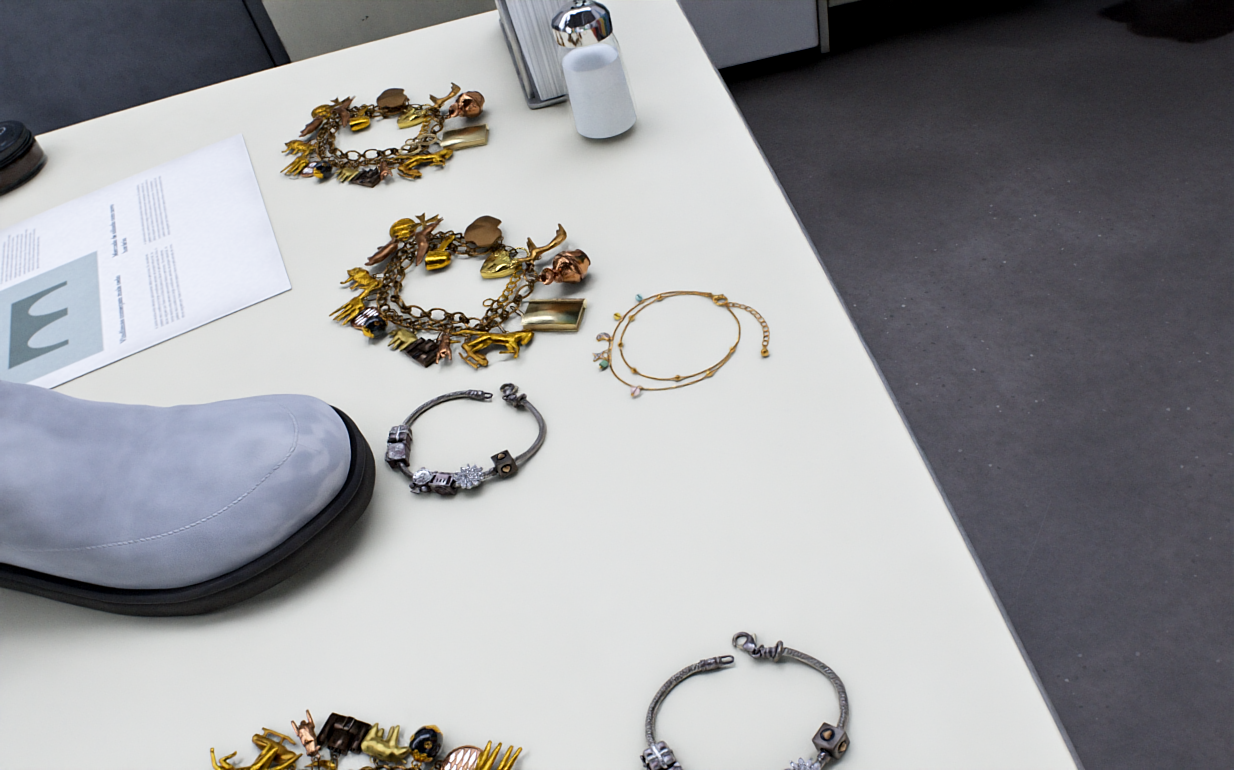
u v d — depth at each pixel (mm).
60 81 2331
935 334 1414
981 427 1286
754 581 369
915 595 352
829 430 411
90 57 2301
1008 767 304
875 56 1962
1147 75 1759
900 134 1763
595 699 347
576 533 399
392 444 443
